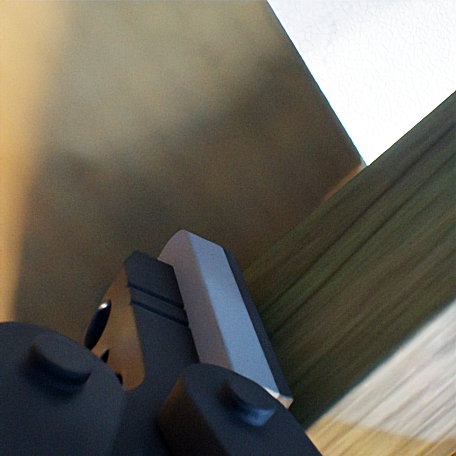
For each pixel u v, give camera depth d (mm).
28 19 142
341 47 359
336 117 169
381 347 119
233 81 159
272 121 163
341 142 170
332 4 353
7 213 147
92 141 150
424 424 121
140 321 113
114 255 157
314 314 130
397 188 140
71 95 147
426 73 379
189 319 120
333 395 117
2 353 82
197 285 122
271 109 163
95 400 83
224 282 124
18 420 75
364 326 123
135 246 158
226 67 157
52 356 82
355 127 370
